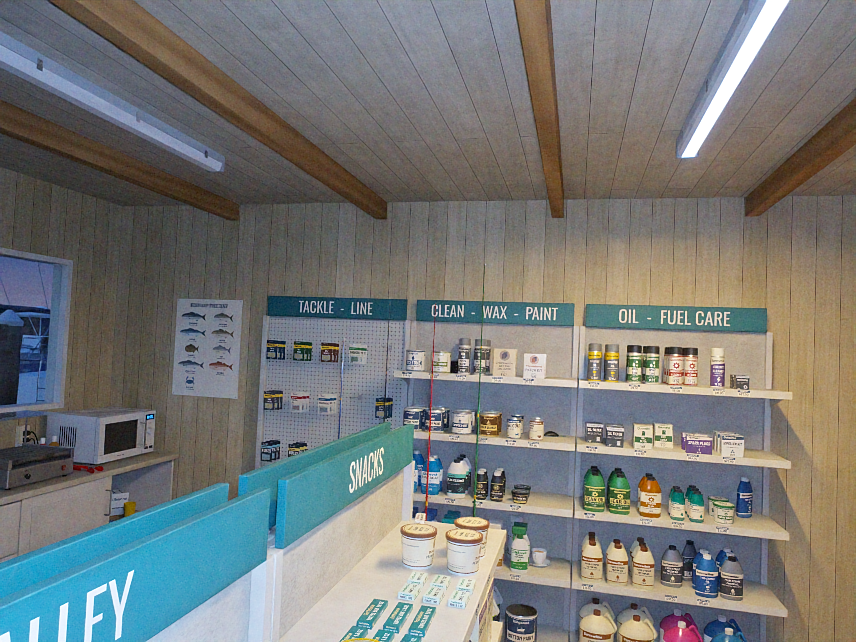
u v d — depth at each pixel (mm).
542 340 3549
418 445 3697
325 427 3845
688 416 3342
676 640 2963
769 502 3257
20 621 600
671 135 2471
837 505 3181
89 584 685
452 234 3742
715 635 2984
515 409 3568
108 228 4205
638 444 3083
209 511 928
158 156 3075
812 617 3184
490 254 3680
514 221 3654
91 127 2682
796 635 3198
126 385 4248
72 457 3332
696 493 3013
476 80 2042
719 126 2353
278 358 3872
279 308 3927
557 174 2708
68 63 2049
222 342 4078
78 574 670
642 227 3478
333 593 1440
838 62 1812
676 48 1772
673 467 3348
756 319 3256
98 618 700
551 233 3598
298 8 1647
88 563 699
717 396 3312
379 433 1969
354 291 3877
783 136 2428
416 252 3791
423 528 1667
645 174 3019
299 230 3989
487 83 2061
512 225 3656
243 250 4080
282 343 3916
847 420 3188
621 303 3485
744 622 3229
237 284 4079
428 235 3778
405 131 2559
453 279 3727
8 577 680
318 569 1389
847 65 1828
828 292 3237
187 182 3551
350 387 3818
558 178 2770
